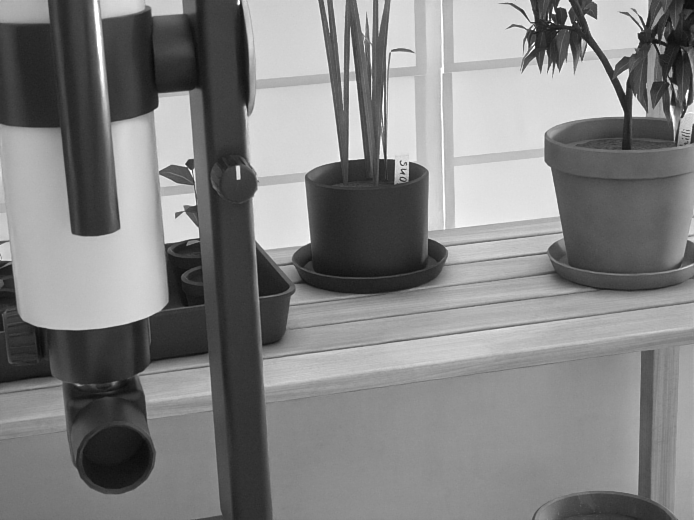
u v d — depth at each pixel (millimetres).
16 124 691
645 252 1527
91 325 719
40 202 702
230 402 763
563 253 1644
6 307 1351
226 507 806
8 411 1280
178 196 1964
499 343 1394
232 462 774
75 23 634
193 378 1338
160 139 1936
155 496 1943
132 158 708
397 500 2042
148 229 726
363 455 2007
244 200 710
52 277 713
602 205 1512
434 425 2023
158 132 1932
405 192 1548
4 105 692
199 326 1381
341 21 1946
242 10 707
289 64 1944
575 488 2114
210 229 741
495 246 1708
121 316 722
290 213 2013
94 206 659
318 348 1402
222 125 719
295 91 1966
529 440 2070
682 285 1540
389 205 1543
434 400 2012
